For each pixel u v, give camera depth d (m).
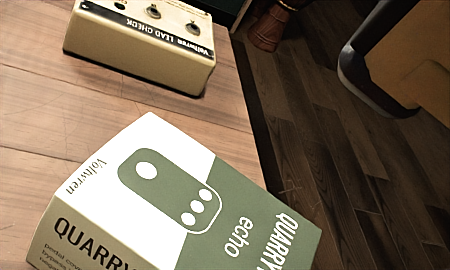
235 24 2.292
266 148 1.785
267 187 1.624
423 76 0.055
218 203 0.263
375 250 1.677
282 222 0.278
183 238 0.234
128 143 0.261
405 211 1.964
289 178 1.724
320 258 1.505
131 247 0.215
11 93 0.332
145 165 0.256
